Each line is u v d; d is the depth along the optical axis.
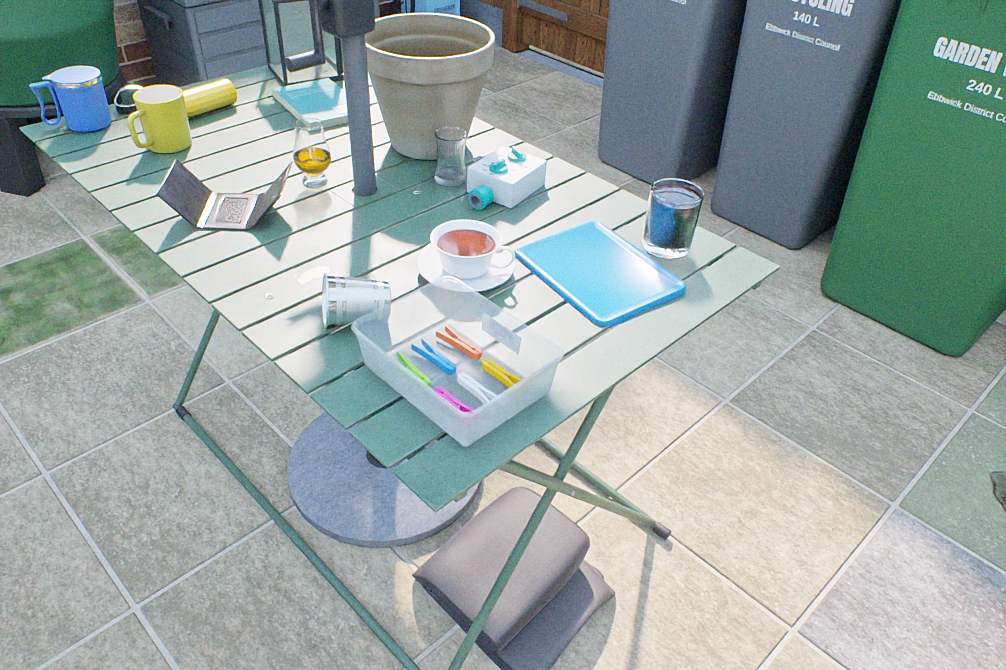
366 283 1.076
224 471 1.850
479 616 1.399
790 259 2.643
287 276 1.183
